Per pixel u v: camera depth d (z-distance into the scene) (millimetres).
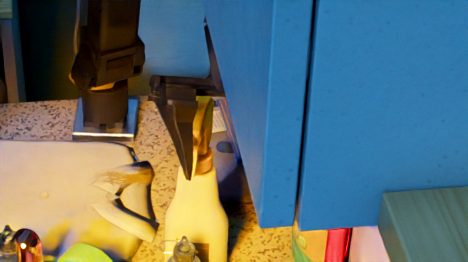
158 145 1525
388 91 543
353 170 570
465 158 576
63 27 2180
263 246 1380
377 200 584
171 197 1444
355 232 1165
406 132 560
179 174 1266
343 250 1226
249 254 1368
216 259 1320
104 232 1373
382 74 536
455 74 543
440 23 524
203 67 2286
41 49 2202
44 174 1457
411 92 545
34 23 2164
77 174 1456
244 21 588
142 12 2187
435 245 549
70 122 1558
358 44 523
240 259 1361
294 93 537
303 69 529
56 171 1460
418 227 559
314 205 580
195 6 2197
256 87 565
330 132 552
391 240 567
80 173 1458
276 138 552
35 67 2224
